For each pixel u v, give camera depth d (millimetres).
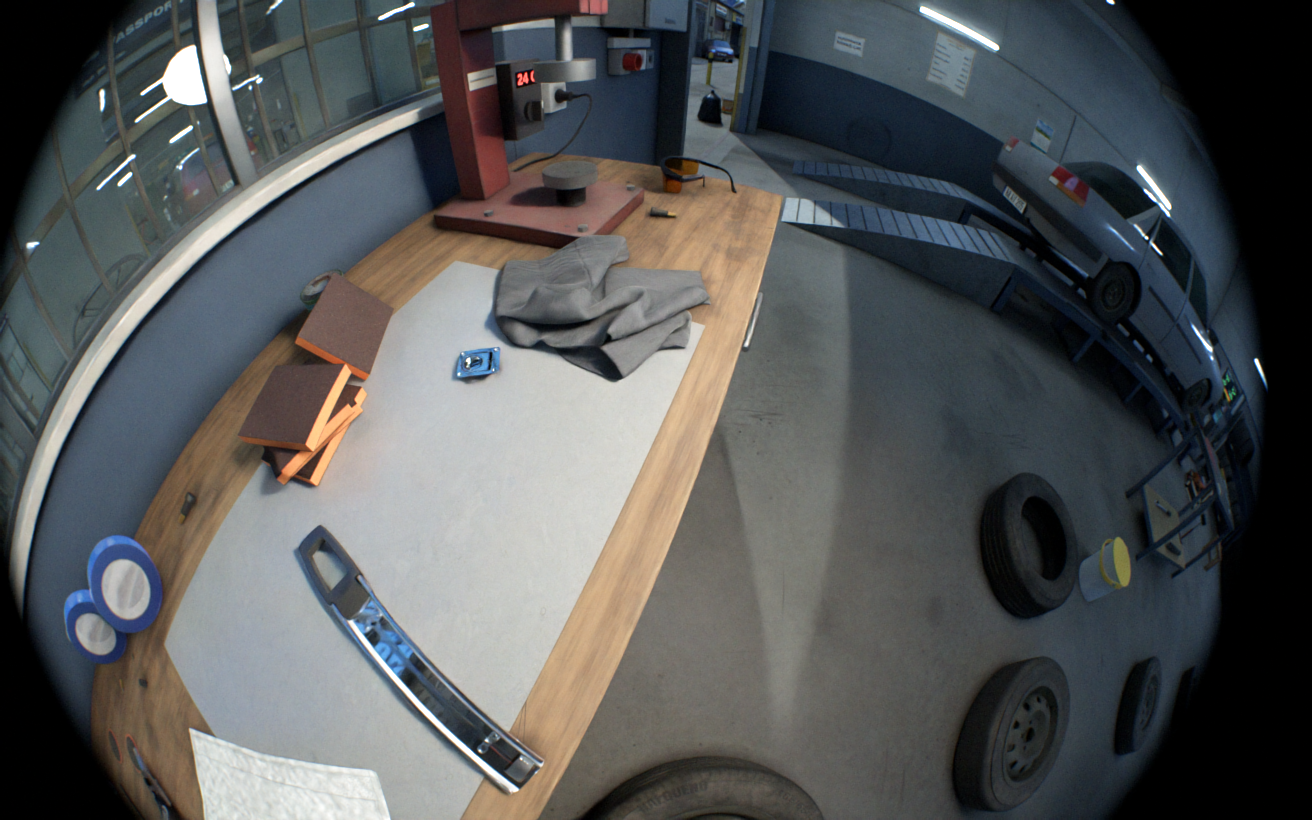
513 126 560
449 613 255
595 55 920
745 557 1108
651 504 319
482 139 537
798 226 2434
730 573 1078
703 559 1107
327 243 497
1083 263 1386
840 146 4137
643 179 741
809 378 1555
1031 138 2364
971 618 896
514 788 177
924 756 631
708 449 1342
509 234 568
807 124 4121
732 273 526
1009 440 1356
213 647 186
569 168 554
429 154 614
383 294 497
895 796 565
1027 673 583
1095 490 1117
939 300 2030
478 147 538
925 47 2445
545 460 341
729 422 1413
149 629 159
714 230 605
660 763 741
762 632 965
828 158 3809
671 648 946
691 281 496
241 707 160
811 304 1873
